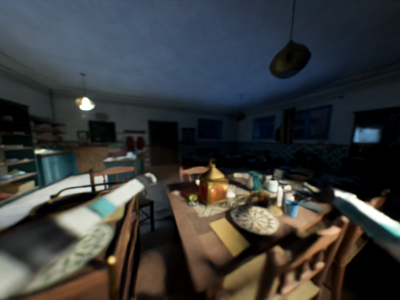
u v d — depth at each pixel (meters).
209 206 0.755
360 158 2.192
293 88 2.850
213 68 2.082
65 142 3.216
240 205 0.743
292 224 0.604
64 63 1.988
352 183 1.116
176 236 1.118
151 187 2.395
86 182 2.626
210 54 1.740
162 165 4.391
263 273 0.327
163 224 1.363
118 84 2.739
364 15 1.177
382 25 1.276
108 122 3.555
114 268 0.329
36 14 1.201
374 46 1.560
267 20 1.236
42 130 2.644
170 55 1.770
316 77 2.342
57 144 2.988
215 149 5.180
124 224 0.498
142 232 1.243
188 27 1.323
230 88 2.888
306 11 1.146
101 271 0.321
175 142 4.509
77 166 3.091
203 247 0.472
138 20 1.251
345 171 2.299
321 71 2.137
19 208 1.639
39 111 2.678
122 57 1.825
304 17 1.202
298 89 2.903
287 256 0.343
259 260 0.641
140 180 0.487
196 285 0.348
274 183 0.959
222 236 0.517
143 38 1.475
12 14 1.204
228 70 2.138
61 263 0.356
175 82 2.613
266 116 4.309
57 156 2.587
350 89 2.493
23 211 1.574
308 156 2.995
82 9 1.150
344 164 2.303
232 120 5.533
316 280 0.528
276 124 3.980
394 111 1.890
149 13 1.180
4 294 0.154
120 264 0.572
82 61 1.931
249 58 1.816
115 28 1.345
